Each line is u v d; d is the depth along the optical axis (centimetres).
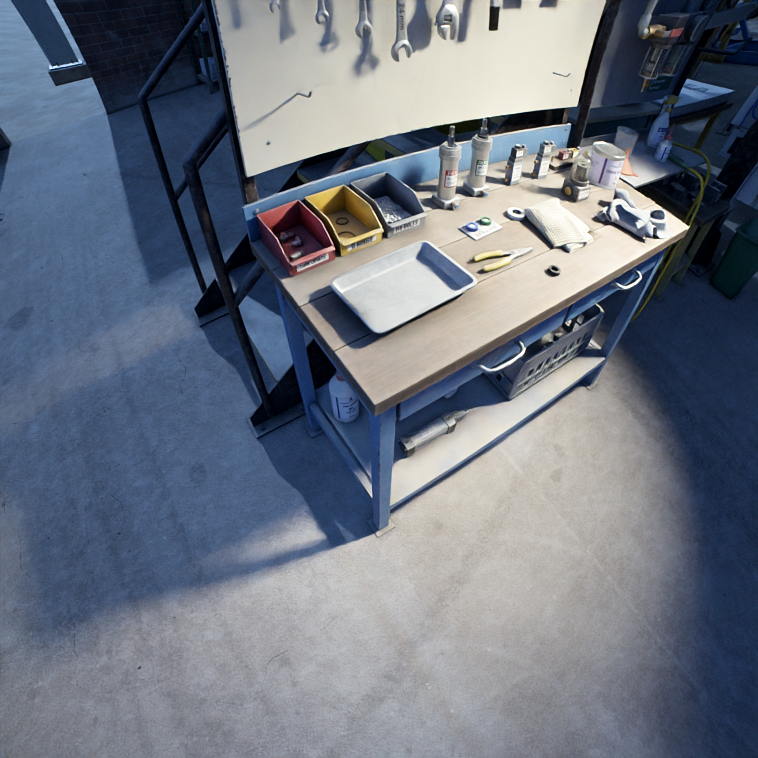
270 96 75.4
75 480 154.6
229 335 199.3
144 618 124.8
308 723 107.5
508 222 105.9
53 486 152.4
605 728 102.5
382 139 154.7
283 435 168.2
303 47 70.7
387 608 130.0
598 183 120.5
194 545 141.7
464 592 132.3
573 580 132.0
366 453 141.4
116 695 109.1
